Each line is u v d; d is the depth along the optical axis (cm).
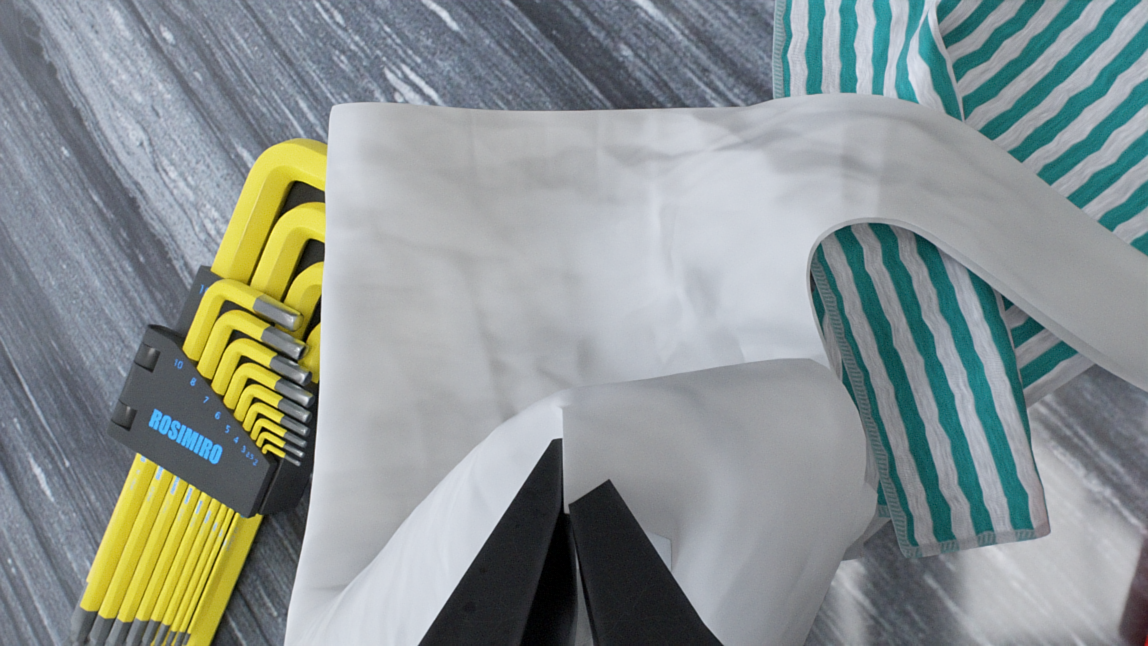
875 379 27.6
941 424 26.7
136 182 41.4
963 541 26.4
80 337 41.9
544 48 33.7
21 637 41.5
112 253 41.6
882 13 28.8
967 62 27.3
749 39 30.6
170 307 39.8
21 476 42.5
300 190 37.2
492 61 34.5
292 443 33.9
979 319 25.9
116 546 35.2
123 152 41.9
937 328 26.8
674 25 31.7
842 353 27.9
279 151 35.5
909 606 26.9
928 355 27.0
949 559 26.6
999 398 25.7
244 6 39.8
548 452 10.4
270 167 35.6
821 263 28.2
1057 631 25.4
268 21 39.2
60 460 41.6
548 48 33.6
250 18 39.6
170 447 34.4
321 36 38.0
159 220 40.6
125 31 42.7
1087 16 26.5
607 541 8.6
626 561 8.3
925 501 26.8
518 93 33.9
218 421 33.8
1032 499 25.4
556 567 9.0
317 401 34.2
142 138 41.5
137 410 34.9
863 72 28.8
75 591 40.4
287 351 33.3
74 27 44.1
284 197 36.8
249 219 35.8
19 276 43.9
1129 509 25.0
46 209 43.6
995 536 26.0
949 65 26.1
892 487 27.1
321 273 34.3
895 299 27.4
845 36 29.2
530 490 9.7
